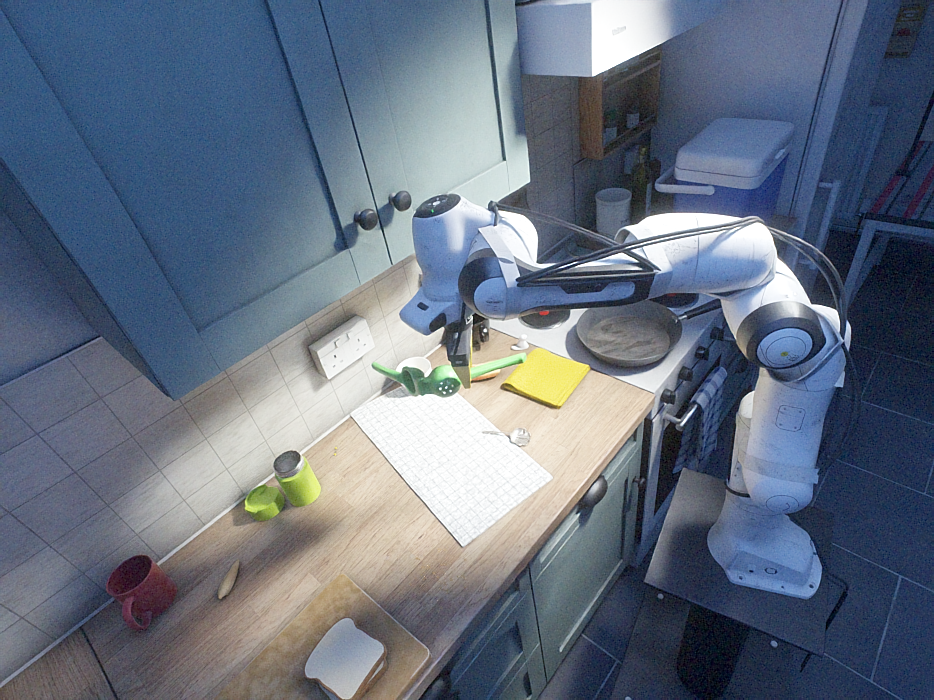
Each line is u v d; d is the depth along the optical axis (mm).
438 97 887
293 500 1179
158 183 620
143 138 594
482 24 905
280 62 677
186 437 1076
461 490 1163
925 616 1675
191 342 704
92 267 592
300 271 802
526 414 1319
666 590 1126
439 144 923
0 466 857
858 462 2128
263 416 1200
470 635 1036
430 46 841
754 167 1511
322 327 1241
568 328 1570
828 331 759
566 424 1276
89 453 948
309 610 976
